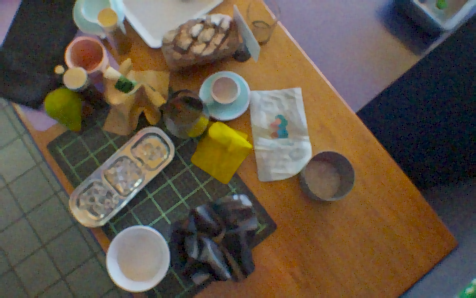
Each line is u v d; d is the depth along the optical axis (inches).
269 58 38.32
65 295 66.49
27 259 67.62
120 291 66.79
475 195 43.22
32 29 38.16
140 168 34.87
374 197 35.60
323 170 35.97
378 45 77.25
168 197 35.19
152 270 33.33
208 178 35.61
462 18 72.37
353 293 33.82
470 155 46.51
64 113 34.23
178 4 39.21
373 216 35.24
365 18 78.45
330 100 37.50
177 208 34.99
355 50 76.94
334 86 75.29
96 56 36.87
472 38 36.27
